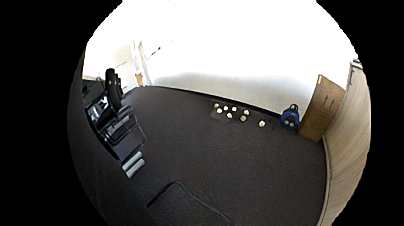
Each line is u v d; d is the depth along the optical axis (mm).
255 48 610
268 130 751
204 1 395
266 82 753
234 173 506
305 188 301
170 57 1304
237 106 1104
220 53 829
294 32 304
